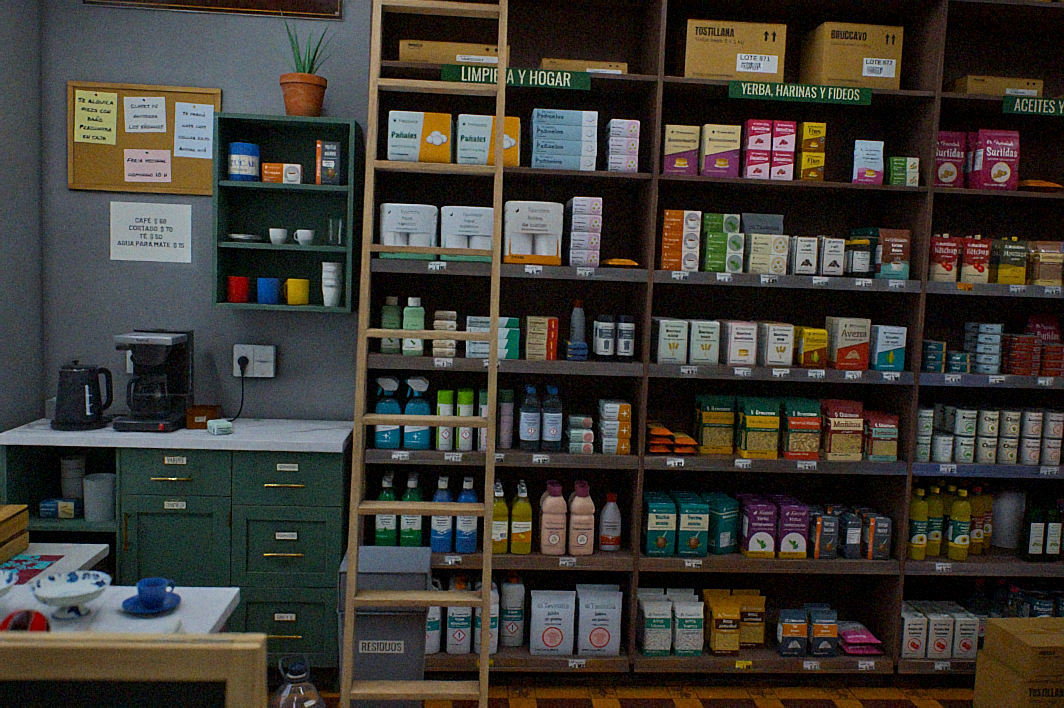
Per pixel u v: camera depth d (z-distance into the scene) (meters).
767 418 3.264
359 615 2.770
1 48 3.014
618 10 3.417
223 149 3.227
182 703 1.349
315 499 3.088
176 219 3.378
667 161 3.200
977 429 3.363
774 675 3.396
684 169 3.207
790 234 3.542
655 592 3.462
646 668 3.272
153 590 1.963
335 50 3.368
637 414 3.270
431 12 2.851
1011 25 3.427
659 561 3.256
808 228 3.545
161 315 3.407
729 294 3.545
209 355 3.433
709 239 3.183
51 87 3.306
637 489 3.225
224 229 3.275
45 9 3.281
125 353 3.409
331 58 3.369
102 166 3.334
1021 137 3.576
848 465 3.276
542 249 3.153
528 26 3.398
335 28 3.361
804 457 3.282
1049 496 3.393
